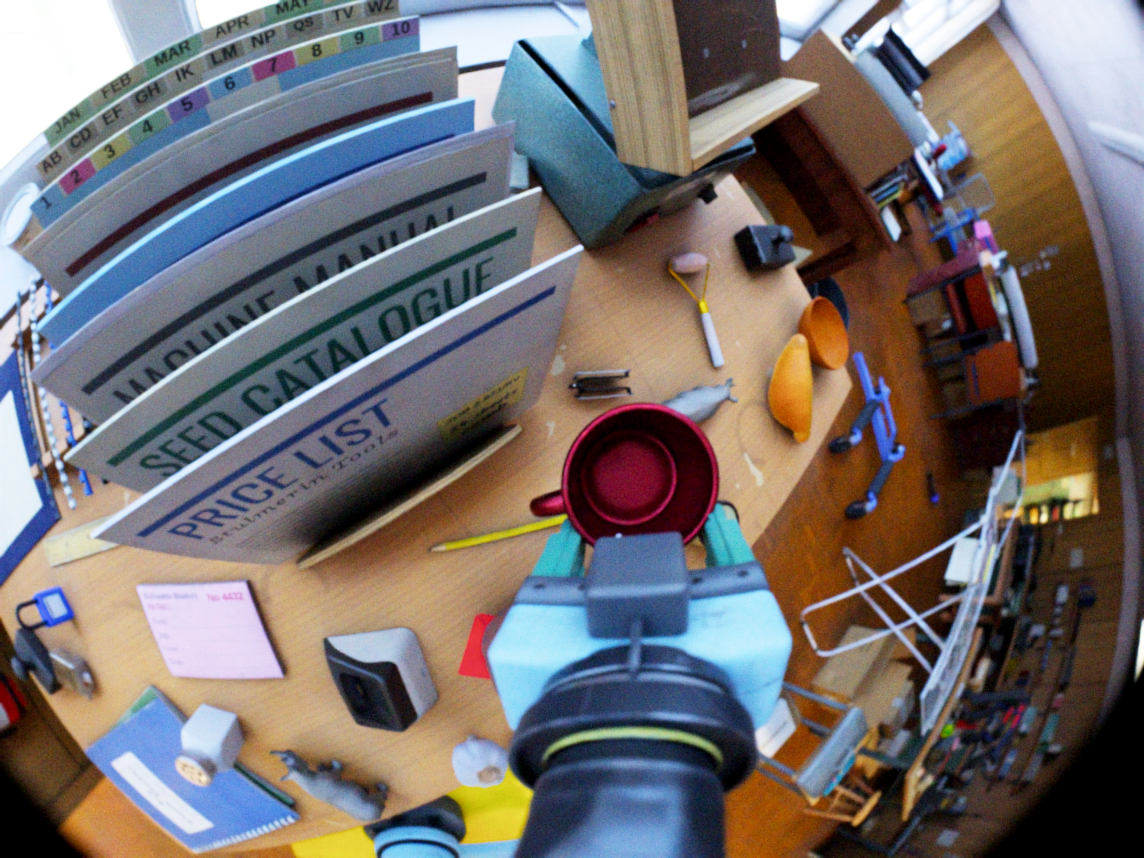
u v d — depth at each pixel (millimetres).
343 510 261
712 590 110
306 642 253
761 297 544
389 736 240
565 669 85
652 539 121
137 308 117
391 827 215
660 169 271
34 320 192
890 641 985
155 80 132
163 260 140
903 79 1258
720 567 123
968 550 743
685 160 249
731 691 69
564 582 135
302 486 190
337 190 162
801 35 1220
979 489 2301
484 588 323
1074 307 1659
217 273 143
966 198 2876
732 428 459
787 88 351
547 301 221
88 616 151
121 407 135
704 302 476
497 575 330
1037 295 2243
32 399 183
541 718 66
